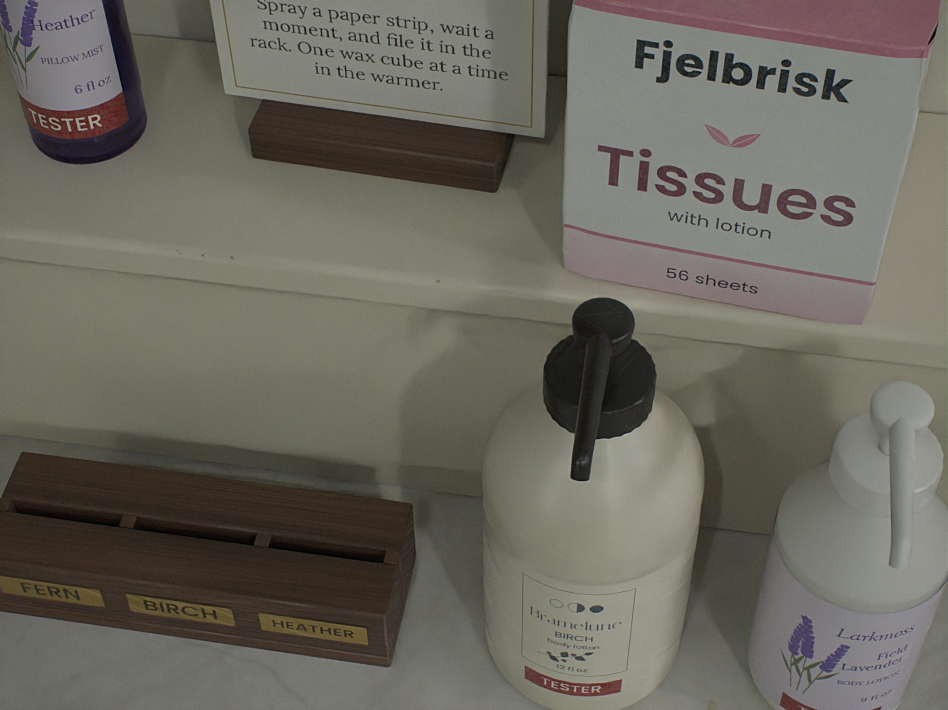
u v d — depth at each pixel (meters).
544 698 0.635
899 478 0.507
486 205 0.620
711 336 0.590
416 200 0.622
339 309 0.633
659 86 0.518
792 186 0.533
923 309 0.581
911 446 0.516
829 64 0.494
